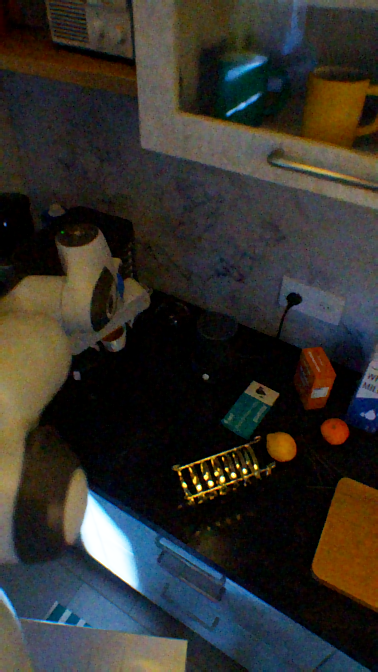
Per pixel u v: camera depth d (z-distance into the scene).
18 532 0.369
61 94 1.151
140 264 1.383
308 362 1.039
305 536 0.875
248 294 1.221
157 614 1.567
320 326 1.155
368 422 1.025
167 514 0.906
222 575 0.931
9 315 0.516
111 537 1.282
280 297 1.157
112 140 1.153
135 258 1.379
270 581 0.817
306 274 1.083
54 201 1.422
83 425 1.056
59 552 0.389
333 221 0.965
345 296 1.061
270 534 0.878
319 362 1.039
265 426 1.057
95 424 1.058
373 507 0.899
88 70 0.820
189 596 1.221
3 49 0.927
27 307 0.714
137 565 1.317
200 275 1.275
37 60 0.868
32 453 0.398
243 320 1.291
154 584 1.346
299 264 1.077
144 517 0.901
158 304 1.365
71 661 0.842
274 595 0.801
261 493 0.938
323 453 1.006
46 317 0.535
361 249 0.969
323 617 0.777
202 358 1.108
